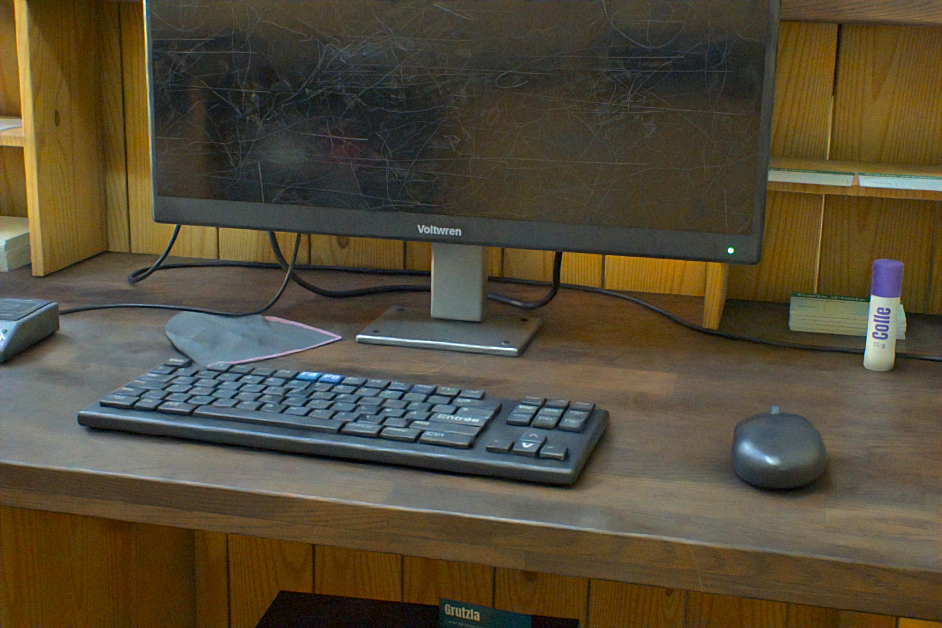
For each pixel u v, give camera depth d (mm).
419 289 1426
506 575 1571
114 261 1531
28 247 1510
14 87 1563
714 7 1099
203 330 1207
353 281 1463
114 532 1454
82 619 1401
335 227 1224
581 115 1146
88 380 1121
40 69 1411
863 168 1317
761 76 1104
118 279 1452
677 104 1125
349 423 977
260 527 911
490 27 1146
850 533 857
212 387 1053
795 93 1362
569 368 1179
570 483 913
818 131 1366
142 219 1567
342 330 1279
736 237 1142
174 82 1225
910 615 821
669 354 1225
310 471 939
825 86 1353
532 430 983
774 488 913
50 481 942
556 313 1353
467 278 1273
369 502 890
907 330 1318
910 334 1304
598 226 1167
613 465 961
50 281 1438
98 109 1533
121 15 1510
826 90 1354
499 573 1573
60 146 1461
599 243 1171
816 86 1355
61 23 1443
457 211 1193
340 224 1222
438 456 934
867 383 1154
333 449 954
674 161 1138
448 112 1173
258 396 1031
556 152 1159
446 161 1184
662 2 1108
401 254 1503
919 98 1336
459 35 1154
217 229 1550
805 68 1354
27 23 1381
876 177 1259
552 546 865
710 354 1227
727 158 1127
